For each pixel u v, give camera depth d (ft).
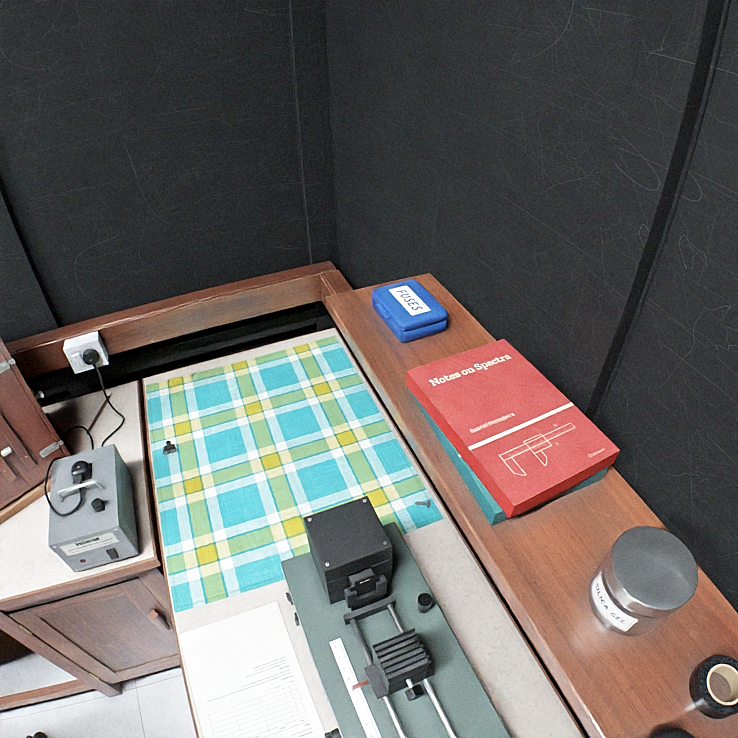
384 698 2.306
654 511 1.763
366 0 2.743
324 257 4.820
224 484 3.857
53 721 4.532
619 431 1.861
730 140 1.099
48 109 3.082
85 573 3.228
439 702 2.287
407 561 2.973
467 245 2.576
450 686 2.400
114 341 4.242
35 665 5.005
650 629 1.289
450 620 3.037
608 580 1.290
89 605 3.603
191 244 4.271
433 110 2.471
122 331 4.217
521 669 2.773
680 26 1.028
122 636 4.096
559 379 2.019
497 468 1.634
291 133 3.994
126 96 3.278
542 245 2.006
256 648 2.893
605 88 1.431
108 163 3.535
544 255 2.014
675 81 1.112
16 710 4.553
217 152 3.850
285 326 5.161
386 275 3.816
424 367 2.020
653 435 1.689
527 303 2.226
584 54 1.453
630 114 1.294
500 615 3.048
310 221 4.513
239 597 3.157
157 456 4.061
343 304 2.645
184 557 3.364
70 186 3.510
